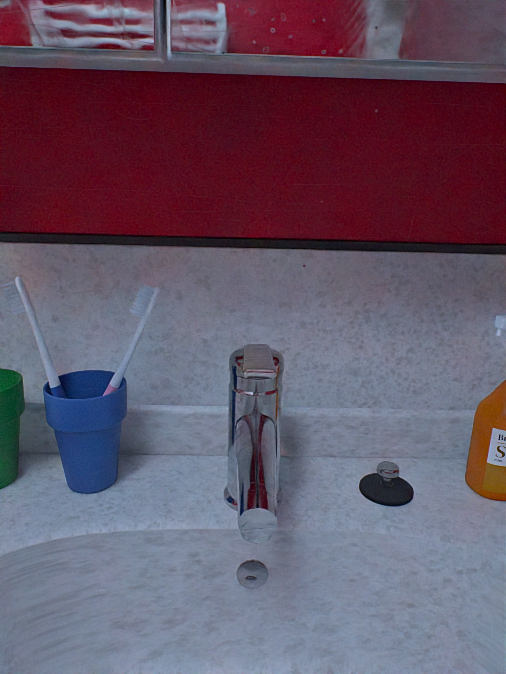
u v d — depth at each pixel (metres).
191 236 0.483
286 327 0.509
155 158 0.463
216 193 0.472
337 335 0.513
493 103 0.455
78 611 0.426
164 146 0.460
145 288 0.435
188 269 0.491
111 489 0.471
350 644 0.444
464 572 0.418
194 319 0.505
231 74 0.445
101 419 0.435
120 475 0.493
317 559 0.435
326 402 0.533
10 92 0.445
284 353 0.517
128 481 0.483
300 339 0.513
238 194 0.473
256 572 0.428
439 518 0.443
